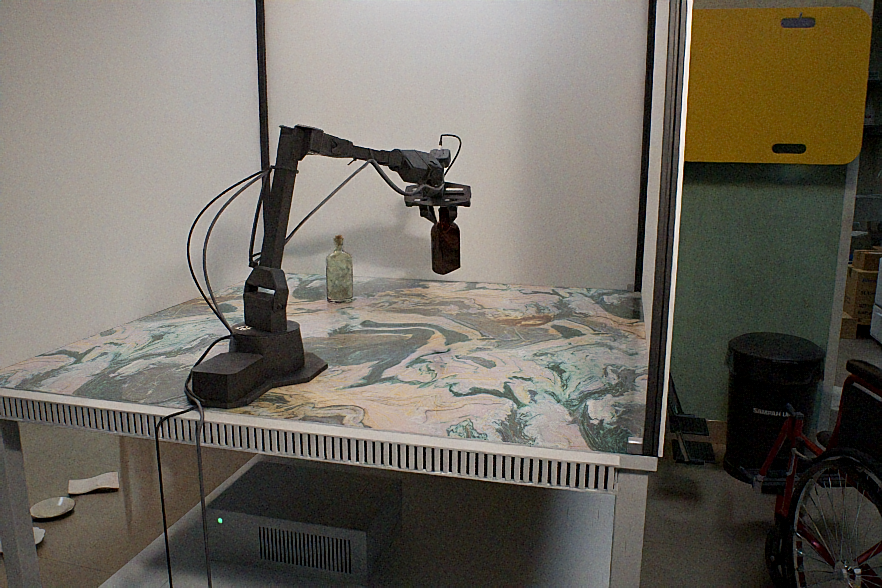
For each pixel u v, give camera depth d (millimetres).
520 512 1936
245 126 2138
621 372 1317
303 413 1112
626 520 998
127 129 1624
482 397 1186
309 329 1613
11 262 1324
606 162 2006
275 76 2198
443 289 2059
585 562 1700
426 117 2107
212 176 1980
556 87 2000
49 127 1395
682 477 2648
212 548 1691
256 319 1293
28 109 1341
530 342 1515
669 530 2280
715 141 2685
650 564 2093
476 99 2061
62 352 1423
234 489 1763
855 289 4513
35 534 2187
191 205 1890
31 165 1357
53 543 2173
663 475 2666
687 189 2793
